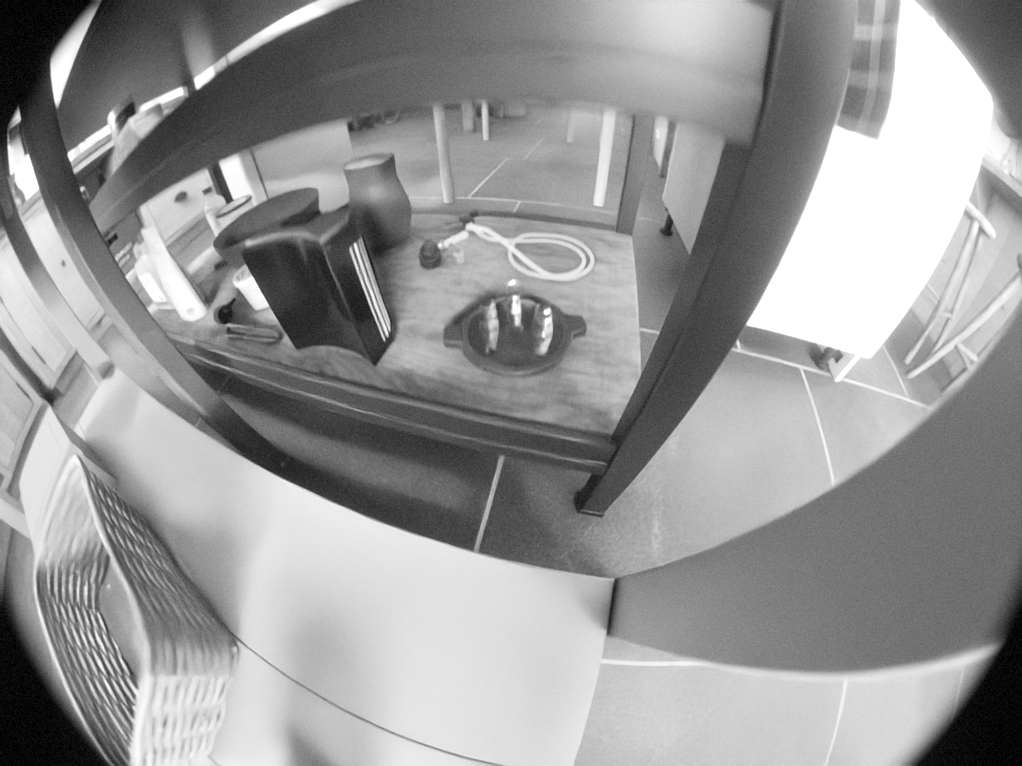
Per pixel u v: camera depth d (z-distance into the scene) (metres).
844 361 0.527
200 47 0.212
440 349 0.395
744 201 0.098
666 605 0.140
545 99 0.092
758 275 0.120
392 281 0.489
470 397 0.350
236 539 0.244
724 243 0.115
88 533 0.143
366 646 0.199
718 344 0.157
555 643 0.207
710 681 0.258
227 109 0.099
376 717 0.158
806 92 0.055
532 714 0.168
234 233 0.522
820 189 0.295
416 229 0.602
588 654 0.200
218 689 0.121
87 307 0.633
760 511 0.405
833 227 0.327
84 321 0.627
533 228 0.590
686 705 0.243
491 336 0.368
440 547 0.260
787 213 0.094
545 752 0.144
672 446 0.489
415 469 0.474
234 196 0.837
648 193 1.185
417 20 0.073
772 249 0.108
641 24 0.063
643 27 0.063
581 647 0.204
